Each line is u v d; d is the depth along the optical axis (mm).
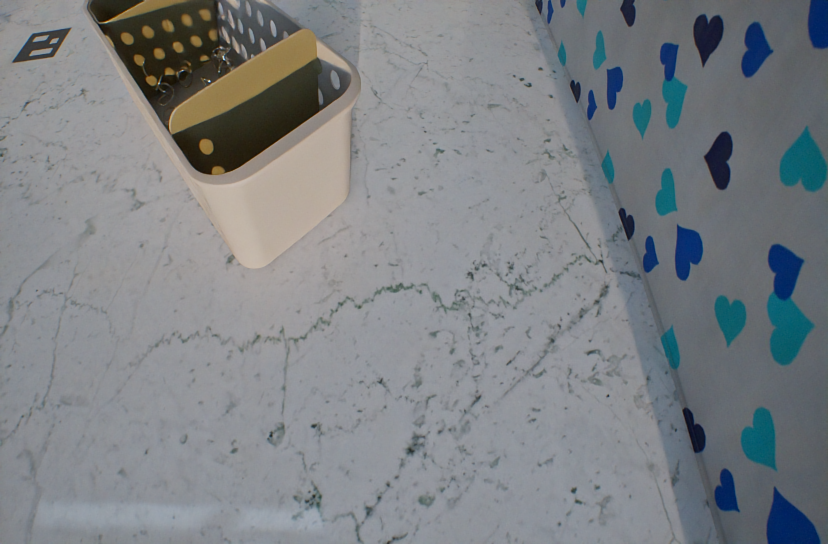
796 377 209
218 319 341
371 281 363
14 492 264
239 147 352
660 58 324
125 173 417
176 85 483
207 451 290
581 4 456
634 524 275
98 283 352
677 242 318
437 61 516
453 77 501
